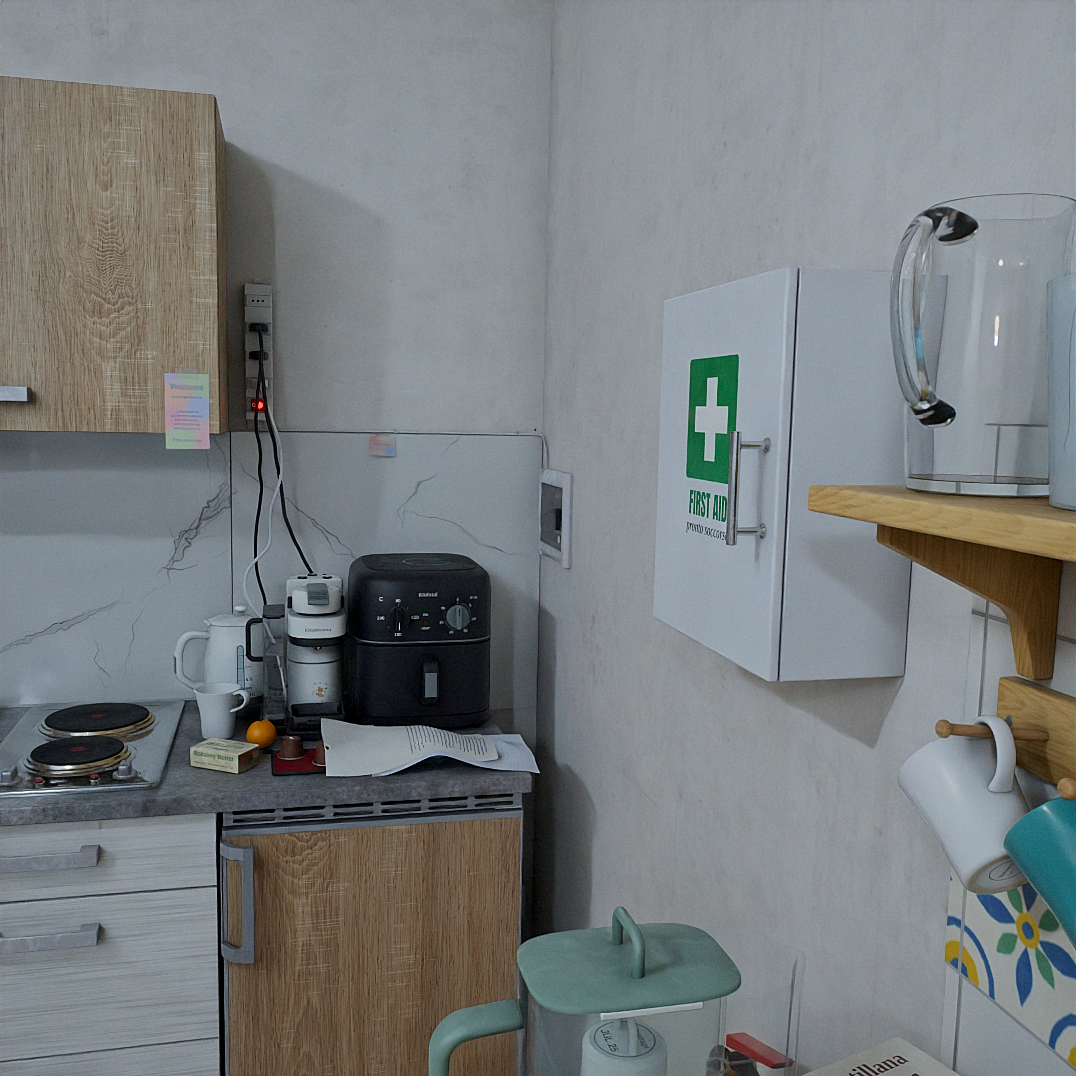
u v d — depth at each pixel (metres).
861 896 1.044
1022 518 0.541
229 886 1.693
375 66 2.134
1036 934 0.784
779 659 0.938
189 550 2.150
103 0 2.005
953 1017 0.885
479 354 2.253
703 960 0.701
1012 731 0.741
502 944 1.816
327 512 2.206
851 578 0.942
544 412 2.285
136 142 1.755
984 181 0.854
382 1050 1.787
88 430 1.791
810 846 1.144
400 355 2.214
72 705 2.093
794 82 1.167
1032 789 0.790
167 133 1.764
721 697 1.374
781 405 0.907
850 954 1.065
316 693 2.017
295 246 2.139
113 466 2.097
